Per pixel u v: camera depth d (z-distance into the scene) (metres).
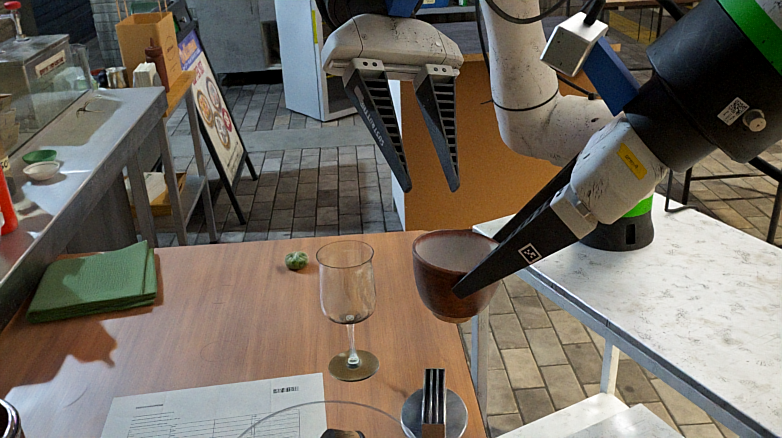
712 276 1.204
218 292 1.258
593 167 0.444
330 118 4.614
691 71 0.423
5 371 1.075
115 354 1.103
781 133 0.430
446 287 0.549
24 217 1.389
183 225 2.547
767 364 0.988
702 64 0.419
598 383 2.176
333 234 3.159
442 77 0.670
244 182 3.749
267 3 5.198
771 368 0.980
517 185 2.876
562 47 0.446
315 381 1.023
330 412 0.963
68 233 1.443
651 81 0.467
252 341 1.119
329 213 3.360
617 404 1.762
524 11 1.182
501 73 1.268
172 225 2.561
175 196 2.494
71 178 1.568
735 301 1.133
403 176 0.603
